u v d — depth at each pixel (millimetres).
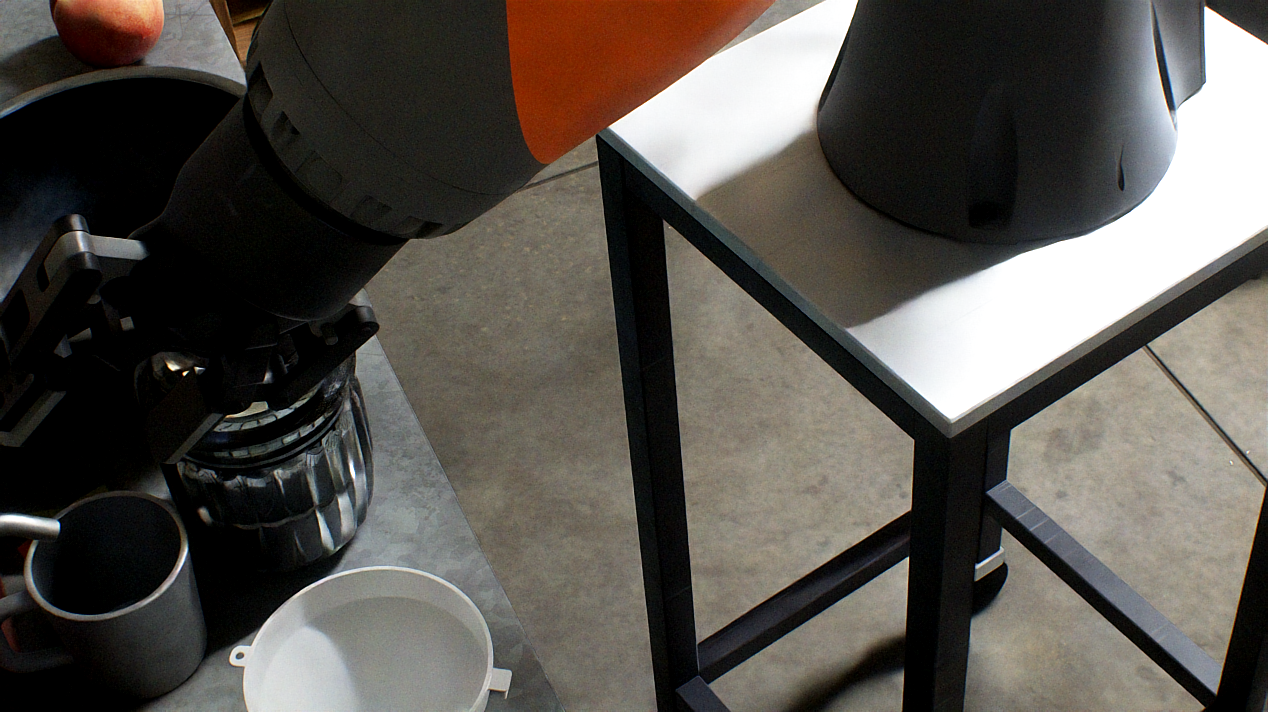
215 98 1301
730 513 2273
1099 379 2371
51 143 1325
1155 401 2340
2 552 1195
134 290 699
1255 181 1317
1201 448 2284
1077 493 2253
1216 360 2377
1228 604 2130
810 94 1416
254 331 726
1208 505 2226
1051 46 1224
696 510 2280
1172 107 1356
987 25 1218
